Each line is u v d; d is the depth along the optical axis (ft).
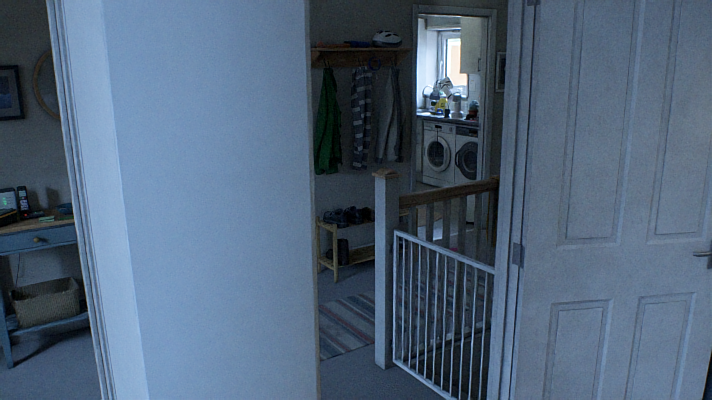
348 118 14.227
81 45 2.797
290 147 2.792
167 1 2.324
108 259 3.070
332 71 13.181
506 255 6.213
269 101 2.678
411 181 15.764
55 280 10.916
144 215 2.457
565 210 5.894
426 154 23.672
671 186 5.960
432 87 24.951
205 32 2.441
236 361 2.871
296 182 2.853
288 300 2.973
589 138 5.708
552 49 5.423
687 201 6.030
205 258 2.661
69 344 10.865
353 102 13.866
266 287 2.881
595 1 5.359
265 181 2.754
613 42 5.483
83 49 2.761
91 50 2.570
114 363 3.578
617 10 5.407
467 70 22.143
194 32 2.414
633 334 6.374
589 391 6.508
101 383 3.956
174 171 2.492
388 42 13.716
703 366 6.620
